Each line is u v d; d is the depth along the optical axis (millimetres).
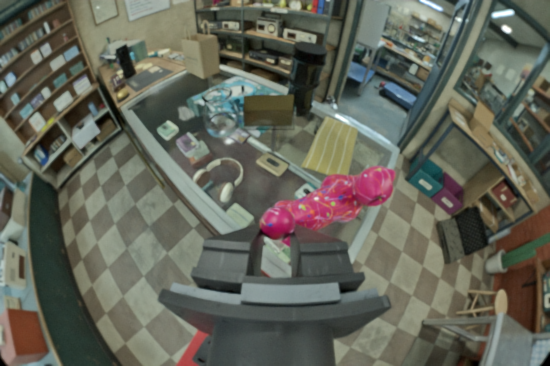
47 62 634
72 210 1173
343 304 55
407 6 3634
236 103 551
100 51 1199
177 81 893
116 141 1805
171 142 1118
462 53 734
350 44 1473
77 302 606
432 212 1420
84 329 460
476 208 1035
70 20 568
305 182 1031
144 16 1372
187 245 1201
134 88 768
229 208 861
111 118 1871
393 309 916
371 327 854
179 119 1071
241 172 730
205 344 203
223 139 1202
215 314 52
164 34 1800
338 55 1659
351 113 2276
